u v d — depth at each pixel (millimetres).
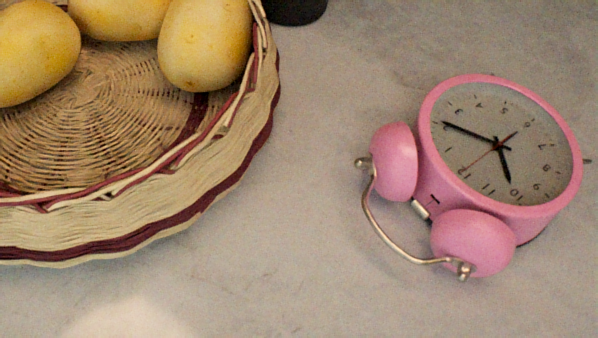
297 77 434
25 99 386
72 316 303
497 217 298
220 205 356
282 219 348
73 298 311
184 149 294
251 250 334
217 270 325
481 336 291
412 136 327
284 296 313
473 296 308
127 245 299
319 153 384
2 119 398
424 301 308
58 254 291
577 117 404
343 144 389
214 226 345
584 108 410
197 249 334
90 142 385
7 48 362
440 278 318
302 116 407
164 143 385
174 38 372
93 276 321
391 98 419
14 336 294
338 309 307
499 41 465
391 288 315
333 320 302
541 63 446
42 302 309
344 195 360
